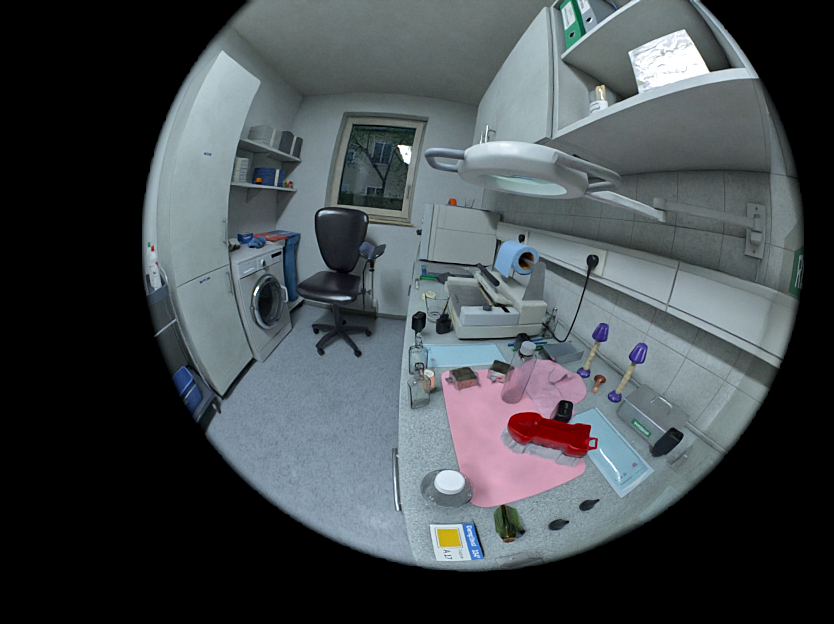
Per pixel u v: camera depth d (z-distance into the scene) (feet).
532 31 1.595
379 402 3.335
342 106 5.533
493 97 3.116
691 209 0.771
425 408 1.040
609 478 0.377
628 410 0.838
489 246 5.205
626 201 0.917
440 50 3.653
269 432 1.123
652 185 1.410
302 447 1.337
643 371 1.180
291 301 5.479
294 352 3.713
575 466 0.556
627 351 1.441
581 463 0.567
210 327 1.246
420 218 6.907
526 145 0.612
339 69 3.907
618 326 1.641
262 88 2.556
